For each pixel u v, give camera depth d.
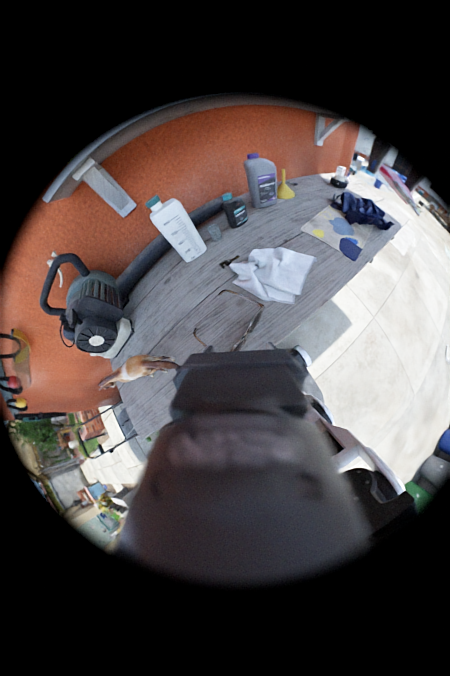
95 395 0.830
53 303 0.207
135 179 0.150
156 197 0.156
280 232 0.324
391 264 0.888
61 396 0.450
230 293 0.323
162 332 0.354
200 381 0.079
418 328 0.719
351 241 0.266
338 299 1.030
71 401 0.575
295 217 0.324
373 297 0.935
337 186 0.299
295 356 0.858
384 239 0.236
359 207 0.237
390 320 0.857
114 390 1.043
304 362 0.885
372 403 0.807
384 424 0.717
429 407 0.502
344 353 0.956
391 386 0.769
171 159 0.149
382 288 0.912
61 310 0.211
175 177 0.220
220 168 0.254
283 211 0.339
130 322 0.390
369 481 0.080
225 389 0.071
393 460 0.549
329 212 0.297
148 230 0.348
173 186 0.249
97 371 0.686
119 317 0.318
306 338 1.055
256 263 0.290
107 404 1.120
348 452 0.169
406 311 0.796
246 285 0.291
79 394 0.631
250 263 0.291
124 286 0.364
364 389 0.855
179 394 0.067
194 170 0.225
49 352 0.270
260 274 0.295
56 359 0.328
